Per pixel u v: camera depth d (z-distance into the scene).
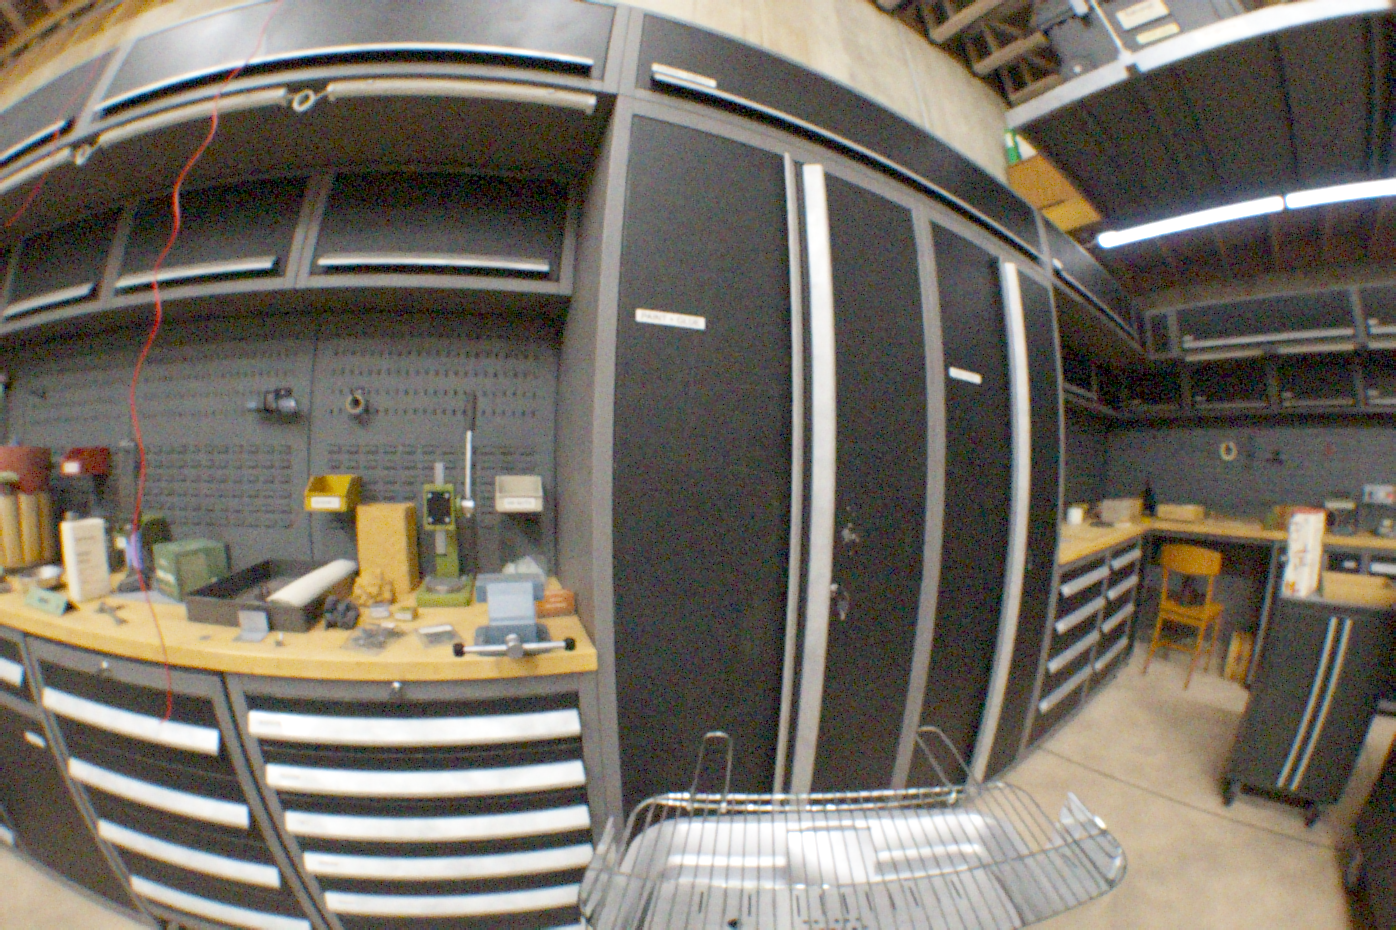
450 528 0.912
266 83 0.427
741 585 0.847
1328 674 0.467
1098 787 1.161
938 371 1.060
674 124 0.772
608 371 0.738
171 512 0.745
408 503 1.054
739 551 0.843
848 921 0.422
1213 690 1.448
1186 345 1.768
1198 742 1.127
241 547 0.851
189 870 0.342
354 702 0.573
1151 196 1.296
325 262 0.760
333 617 0.689
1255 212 1.127
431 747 0.623
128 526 0.526
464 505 0.956
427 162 0.856
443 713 0.635
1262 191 0.797
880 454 0.979
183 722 0.416
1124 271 2.226
